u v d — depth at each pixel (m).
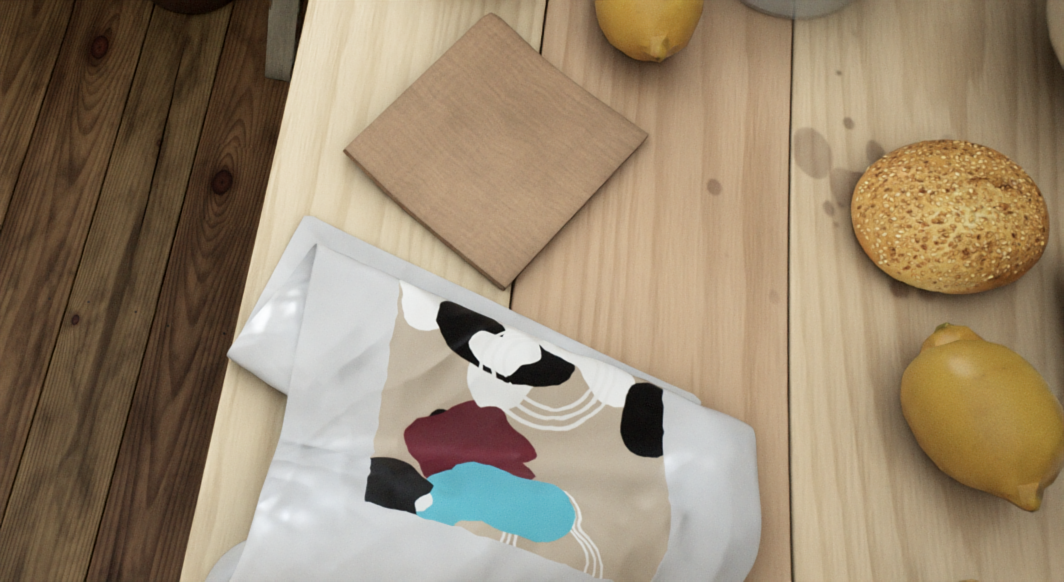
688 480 0.416
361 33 0.528
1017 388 0.413
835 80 0.523
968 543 0.438
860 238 0.480
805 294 0.479
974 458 0.415
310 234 0.479
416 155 0.494
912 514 0.442
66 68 1.571
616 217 0.491
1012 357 0.424
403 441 0.430
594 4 0.539
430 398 0.432
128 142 1.525
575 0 0.539
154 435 1.355
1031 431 0.407
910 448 0.452
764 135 0.511
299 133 0.505
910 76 0.525
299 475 0.400
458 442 0.432
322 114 0.509
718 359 0.465
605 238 0.487
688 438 0.429
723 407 0.457
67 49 1.584
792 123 0.514
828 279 0.482
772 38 0.533
